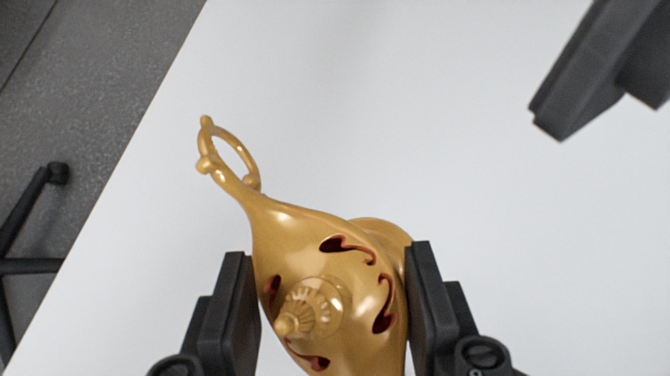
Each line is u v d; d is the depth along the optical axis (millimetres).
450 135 320
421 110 327
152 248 324
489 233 301
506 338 285
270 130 336
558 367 277
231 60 354
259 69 349
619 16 65
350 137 328
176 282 316
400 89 332
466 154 315
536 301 288
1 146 1422
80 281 324
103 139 1388
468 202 307
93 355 311
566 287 288
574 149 308
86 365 310
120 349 310
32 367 313
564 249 293
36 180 1282
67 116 1421
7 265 1197
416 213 309
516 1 339
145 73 1427
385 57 340
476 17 339
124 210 334
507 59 329
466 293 294
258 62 351
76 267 327
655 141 303
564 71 71
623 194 297
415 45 339
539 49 328
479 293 293
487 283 294
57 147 1399
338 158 325
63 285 325
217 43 359
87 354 311
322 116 334
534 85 322
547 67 324
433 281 133
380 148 323
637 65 72
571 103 72
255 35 357
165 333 309
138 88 1417
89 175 1364
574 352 278
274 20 358
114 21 1487
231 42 357
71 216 1339
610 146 306
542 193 303
